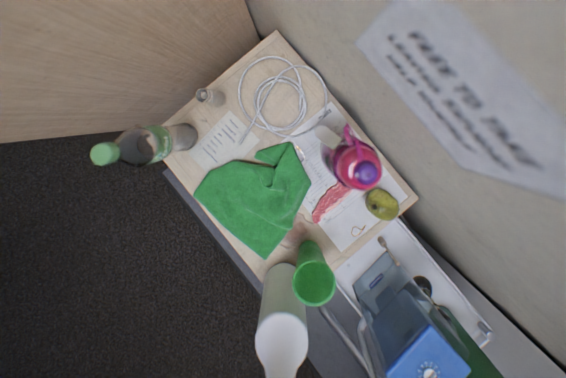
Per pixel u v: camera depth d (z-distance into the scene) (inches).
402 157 18.47
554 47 4.51
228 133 21.36
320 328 53.45
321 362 53.21
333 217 21.05
